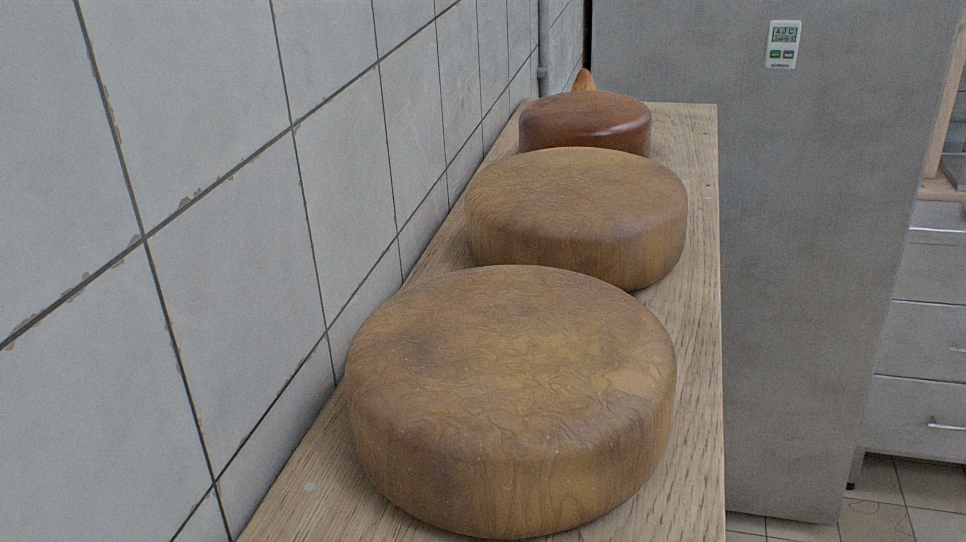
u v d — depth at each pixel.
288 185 0.486
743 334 1.997
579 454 0.407
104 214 0.332
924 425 2.206
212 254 0.412
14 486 0.298
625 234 0.621
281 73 0.467
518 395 0.431
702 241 0.735
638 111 0.869
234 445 0.450
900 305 2.051
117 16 0.330
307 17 0.493
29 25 0.287
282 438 0.506
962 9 1.537
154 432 0.377
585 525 0.447
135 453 0.365
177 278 0.385
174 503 0.398
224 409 0.436
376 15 0.599
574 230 0.619
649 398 0.434
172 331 0.385
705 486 0.469
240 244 0.438
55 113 0.302
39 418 0.307
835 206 1.782
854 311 1.895
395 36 0.641
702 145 0.946
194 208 0.394
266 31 0.447
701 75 1.712
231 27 0.412
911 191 1.726
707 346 0.591
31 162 0.293
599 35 1.722
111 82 0.330
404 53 0.665
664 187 0.676
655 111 1.061
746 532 2.277
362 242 0.609
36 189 0.296
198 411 0.412
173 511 0.398
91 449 0.337
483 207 0.664
